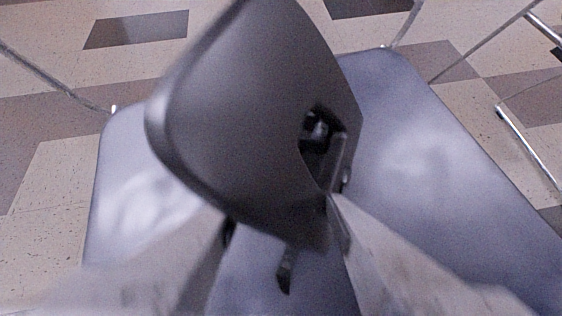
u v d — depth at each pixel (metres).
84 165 0.664
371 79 0.239
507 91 0.783
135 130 0.209
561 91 0.779
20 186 0.634
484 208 0.168
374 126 0.211
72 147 0.697
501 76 0.820
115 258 0.155
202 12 1.071
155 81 0.839
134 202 0.176
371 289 0.051
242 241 0.163
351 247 0.066
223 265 0.154
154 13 1.074
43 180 0.642
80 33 1.002
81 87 0.829
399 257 0.053
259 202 0.062
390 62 0.248
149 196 0.179
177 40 0.964
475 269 0.149
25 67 0.170
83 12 1.090
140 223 0.168
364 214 0.077
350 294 0.144
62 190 0.625
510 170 0.632
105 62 0.899
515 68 0.840
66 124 0.743
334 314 0.139
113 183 0.183
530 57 0.870
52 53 0.934
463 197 0.173
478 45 0.399
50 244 0.554
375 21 1.009
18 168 0.663
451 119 0.209
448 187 0.178
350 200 0.177
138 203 0.176
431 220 0.166
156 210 0.173
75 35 0.995
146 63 0.891
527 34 0.943
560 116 0.724
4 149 0.697
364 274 0.055
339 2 1.095
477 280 0.145
